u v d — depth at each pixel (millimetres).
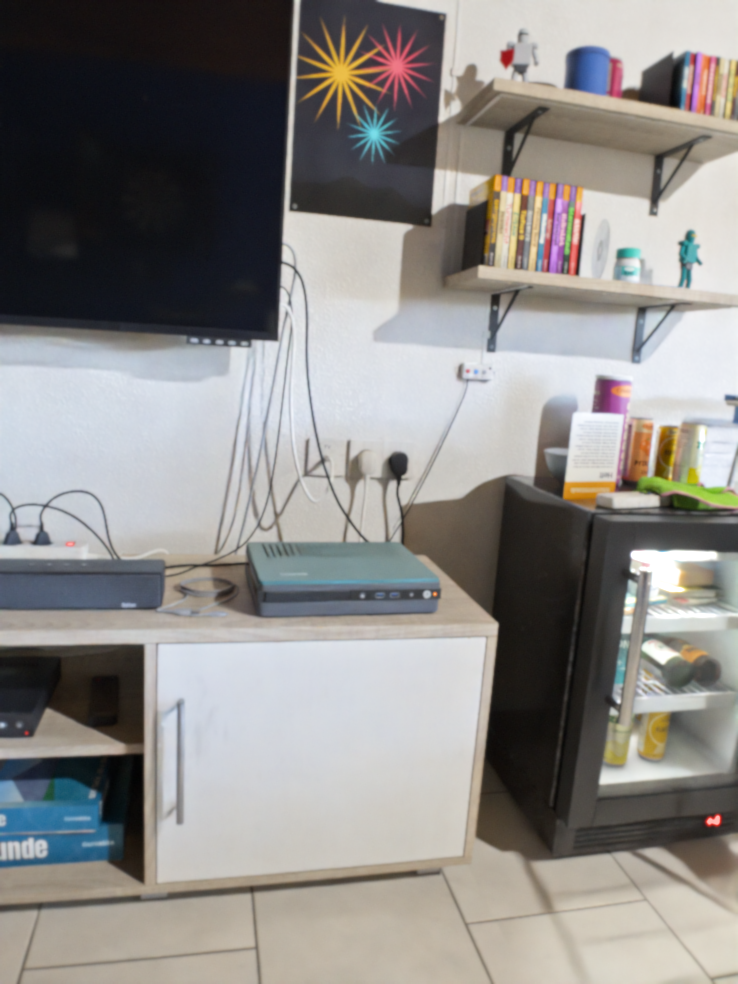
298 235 1390
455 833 1184
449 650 1116
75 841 1102
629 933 1128
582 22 1429
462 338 1499
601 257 1360
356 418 1483
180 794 1025
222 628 1031
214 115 1215
